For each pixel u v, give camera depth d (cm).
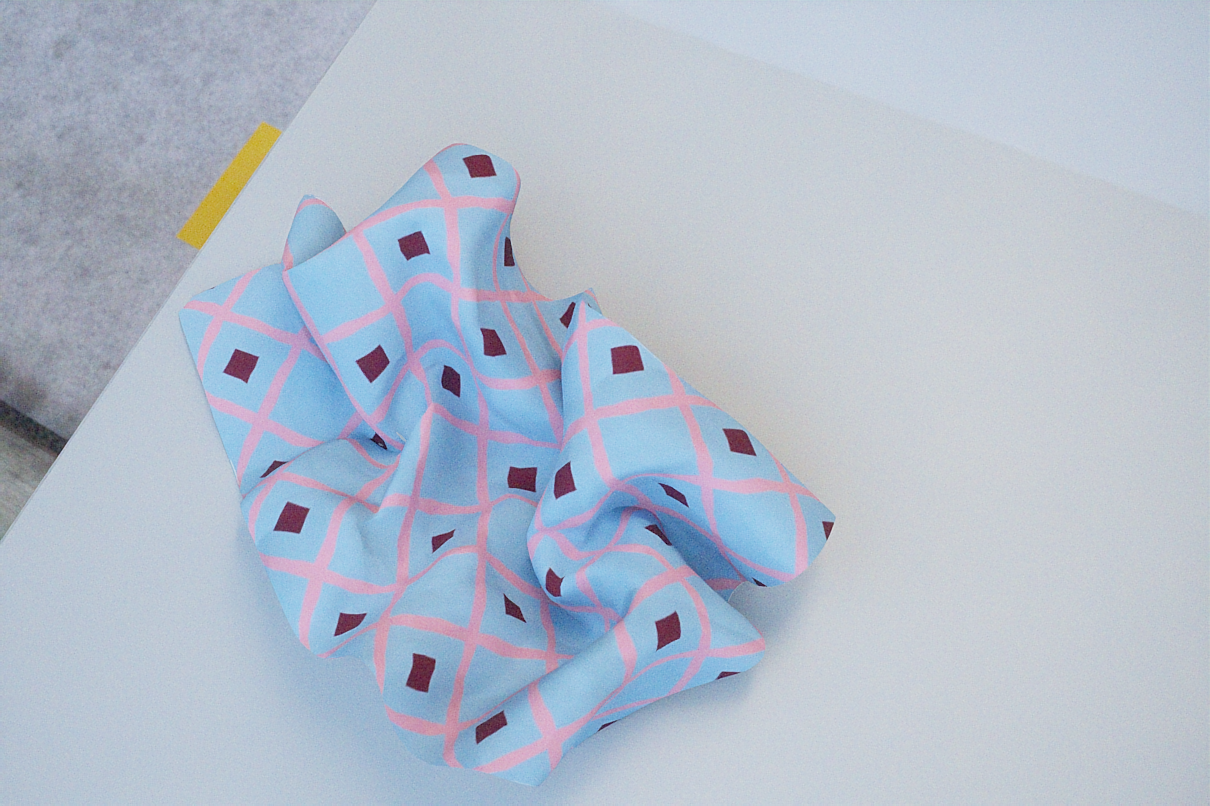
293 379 63.6
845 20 69.0
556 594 58.4
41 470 143.3
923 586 61.4
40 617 61.6
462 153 61.1
